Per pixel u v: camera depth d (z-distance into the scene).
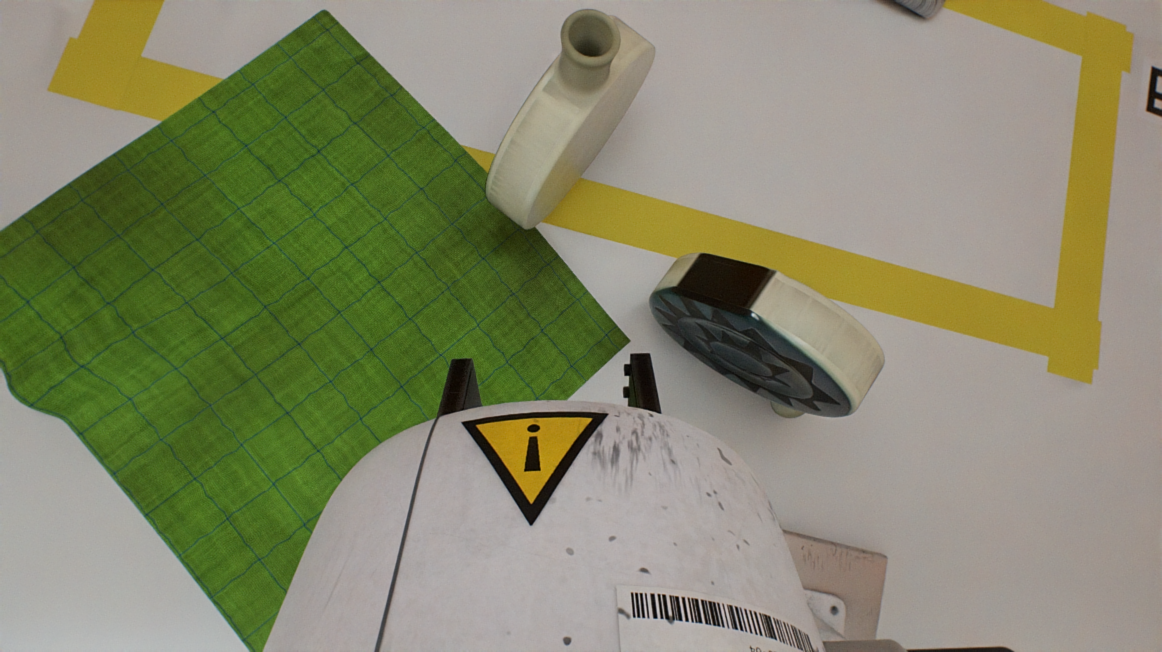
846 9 0.395
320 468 0.306
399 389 0.317
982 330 0.374
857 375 0.236
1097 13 0.425
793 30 0.386
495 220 0.338
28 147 0.309
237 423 0.303
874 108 0.387
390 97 0.339
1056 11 0.420
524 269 0.336
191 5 0.332
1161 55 0.428
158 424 0.298
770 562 0.067
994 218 0.388
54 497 0.288
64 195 0.307
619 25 0.270
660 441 0.075
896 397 0.359
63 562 0.284
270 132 0.326
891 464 0.353
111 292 0.303
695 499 0.068
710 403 0.342
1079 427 0.374
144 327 0.295
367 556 0.062
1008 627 0.348
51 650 0.278
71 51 0.318
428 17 0.351
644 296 0.345
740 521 0.069
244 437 0.302
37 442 0.290
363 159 0.332
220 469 0.299
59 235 0.304
